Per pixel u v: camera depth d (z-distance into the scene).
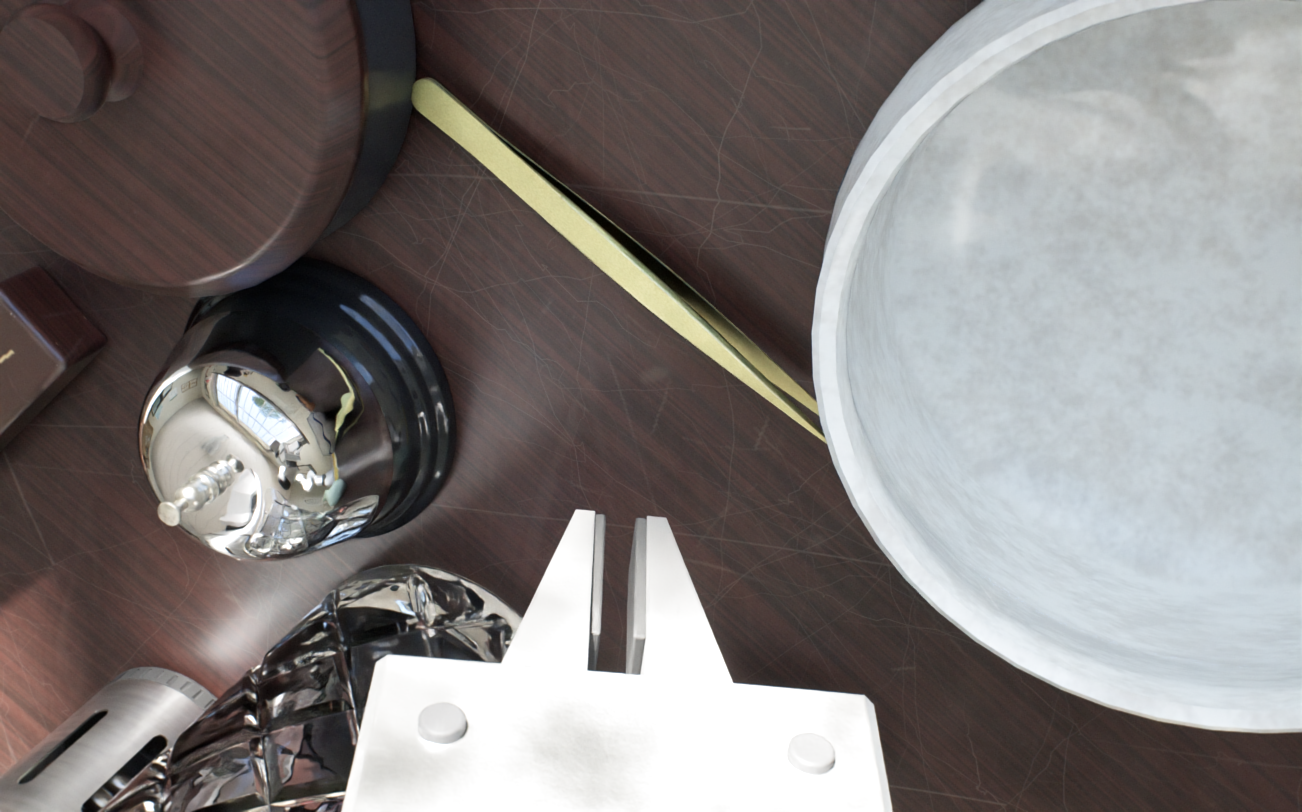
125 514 0.482
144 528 0.482
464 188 0.392
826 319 0.298
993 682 0.397
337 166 0.360
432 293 0.409
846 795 0.196
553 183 0.377
